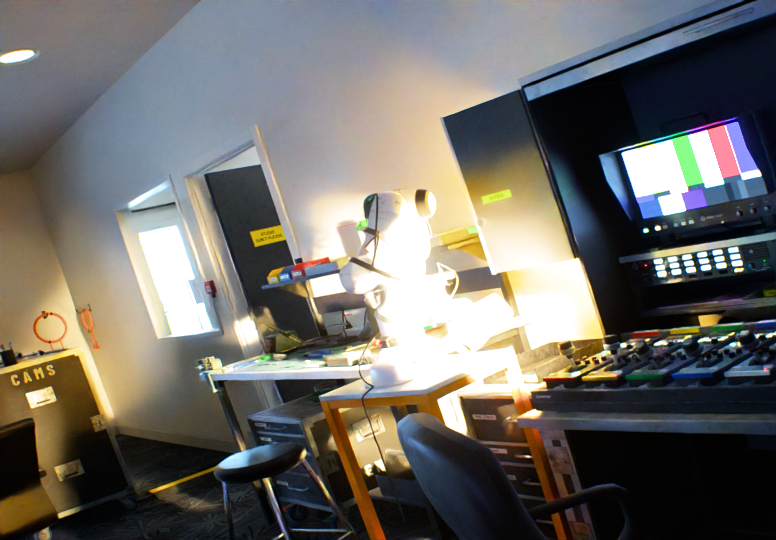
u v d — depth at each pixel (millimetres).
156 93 5134
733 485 2561
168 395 6534
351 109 3663
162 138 5244
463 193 3277
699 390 1703
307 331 5422
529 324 3208
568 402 2016
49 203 7585
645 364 1973
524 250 2422
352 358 2936
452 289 3386
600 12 2542
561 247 2327
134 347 6829
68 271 7704
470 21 2973
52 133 6580
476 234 3125
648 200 2303
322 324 4256
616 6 2490
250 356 5206
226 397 3907
